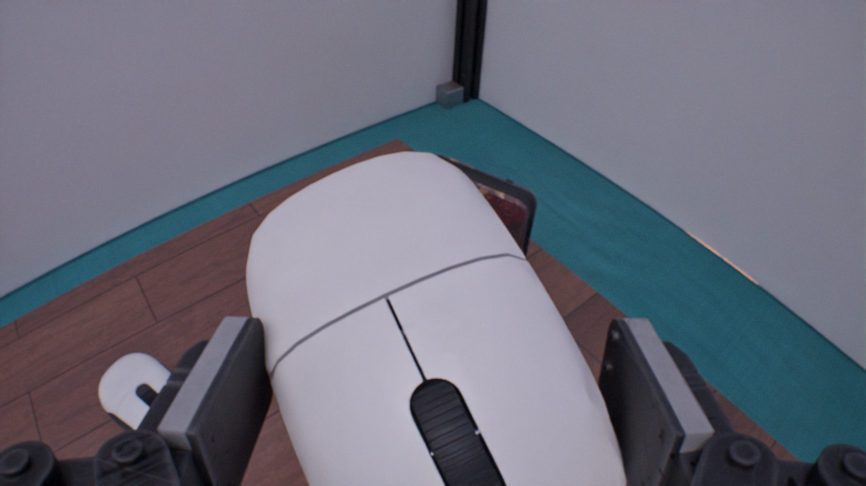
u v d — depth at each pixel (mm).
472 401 92
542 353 97
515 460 88
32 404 381
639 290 509
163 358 431
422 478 88
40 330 438
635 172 597
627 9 504
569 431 91
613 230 569
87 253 517
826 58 361
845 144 378
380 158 137
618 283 514
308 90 602
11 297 466
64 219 479
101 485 60
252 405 100
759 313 489
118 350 432
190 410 77
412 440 90
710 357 452
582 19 556
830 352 452
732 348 459
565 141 665
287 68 565
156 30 440
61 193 462
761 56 411
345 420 93
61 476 63
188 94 504
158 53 455
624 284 514
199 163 561
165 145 519
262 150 609
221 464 82
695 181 534
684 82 492
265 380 109
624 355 98
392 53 648
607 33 539
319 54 581
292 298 107
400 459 89
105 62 423
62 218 477
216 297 483
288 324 105
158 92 479
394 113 713
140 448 65
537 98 670
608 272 525
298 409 98
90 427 375
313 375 98
